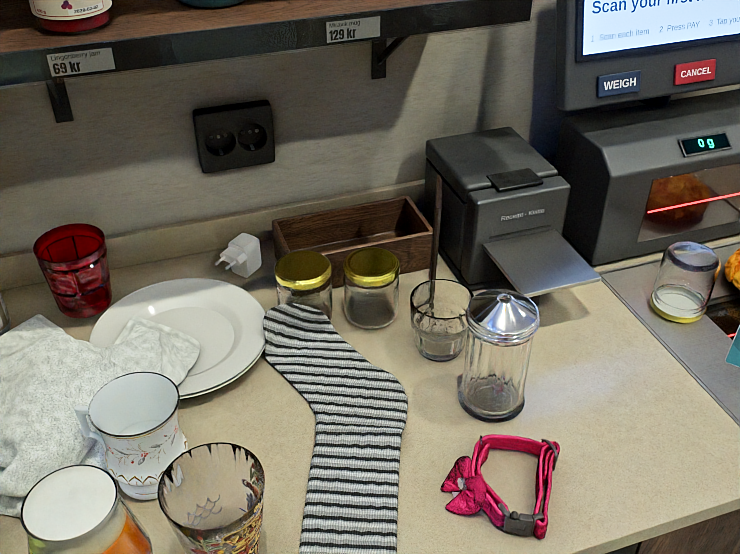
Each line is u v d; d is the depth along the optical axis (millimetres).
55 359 805
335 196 1131
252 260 1050
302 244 1099
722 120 1062
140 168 1010
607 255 1073
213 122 987
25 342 935
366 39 792
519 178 993
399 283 1052
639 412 869
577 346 954
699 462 814
